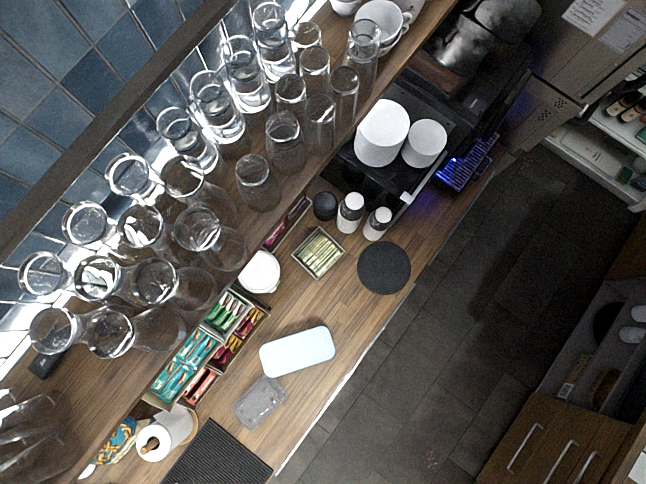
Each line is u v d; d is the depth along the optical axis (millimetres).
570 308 2461
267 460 1485
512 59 1201
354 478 2296
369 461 2312
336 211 1609
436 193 1666
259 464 1473
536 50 1232
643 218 2412
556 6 1077
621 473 1447
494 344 2426
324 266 1563
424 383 2388
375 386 2387
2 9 399
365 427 2346
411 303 2474
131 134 692
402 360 2413
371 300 1589
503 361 2407
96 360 802
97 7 488
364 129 1165
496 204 2583
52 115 532
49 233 673
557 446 1811
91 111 587
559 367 2291
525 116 1494
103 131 307
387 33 886
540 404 2127
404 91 1230
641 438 1469
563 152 2549
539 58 1249
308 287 1600
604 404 1772
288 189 863
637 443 1466
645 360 1765
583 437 1709
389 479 2294
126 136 685
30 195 298
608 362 2037
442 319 2455
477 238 2544
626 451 1470
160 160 817
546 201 2585
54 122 541
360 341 1561
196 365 1349
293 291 1597
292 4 861
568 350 2308
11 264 641
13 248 299
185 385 1345
